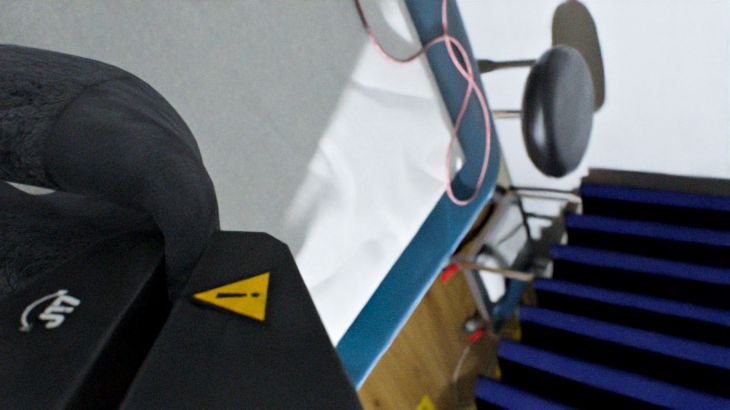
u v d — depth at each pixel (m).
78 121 0.096
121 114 0.102
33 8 0.267
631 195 1.566
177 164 0.097
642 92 1.472
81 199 0.196
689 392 1.046
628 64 1.441
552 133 1.182
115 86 0.116
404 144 0.520
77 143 0.093
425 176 0.552
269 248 0.098
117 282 0.086
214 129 0.360
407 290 0.555
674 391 1.065
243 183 0.383
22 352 0.069
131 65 0.312
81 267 0.090
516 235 2.004
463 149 0.606
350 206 0.471
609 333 1.252
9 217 0.138
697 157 1.502
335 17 0.433
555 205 1.977
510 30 1.588
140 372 0.067
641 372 1.237
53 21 0.276
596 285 1.477
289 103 0.407
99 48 0.297
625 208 1.601
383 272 0.518
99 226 0.148
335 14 0.433
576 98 1.257
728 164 1.456
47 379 0.065
